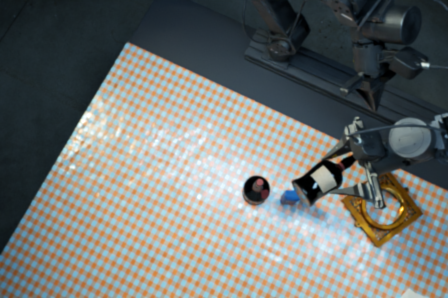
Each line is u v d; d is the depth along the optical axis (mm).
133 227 1015
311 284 978
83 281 990
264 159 1045
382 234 978
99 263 998
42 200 1033
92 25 2014
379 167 736
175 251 1000
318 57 1059
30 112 1925
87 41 1997
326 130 1059
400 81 1922
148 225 1015
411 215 1008
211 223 1013
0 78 1964
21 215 1823
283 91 1084
